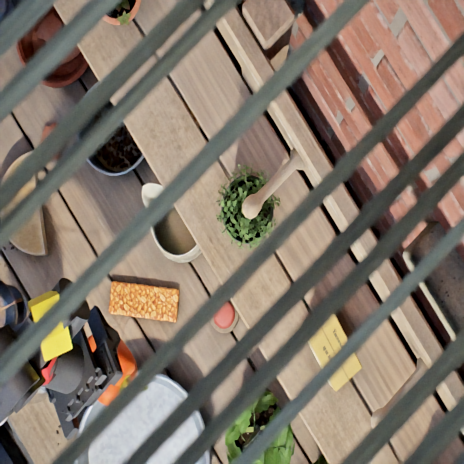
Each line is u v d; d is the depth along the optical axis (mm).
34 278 1937
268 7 1242
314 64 1532
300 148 1258
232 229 1518
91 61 1625
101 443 1925
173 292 1937
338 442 1617
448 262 1340
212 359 1949
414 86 395
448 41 899
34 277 1937
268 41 1241
